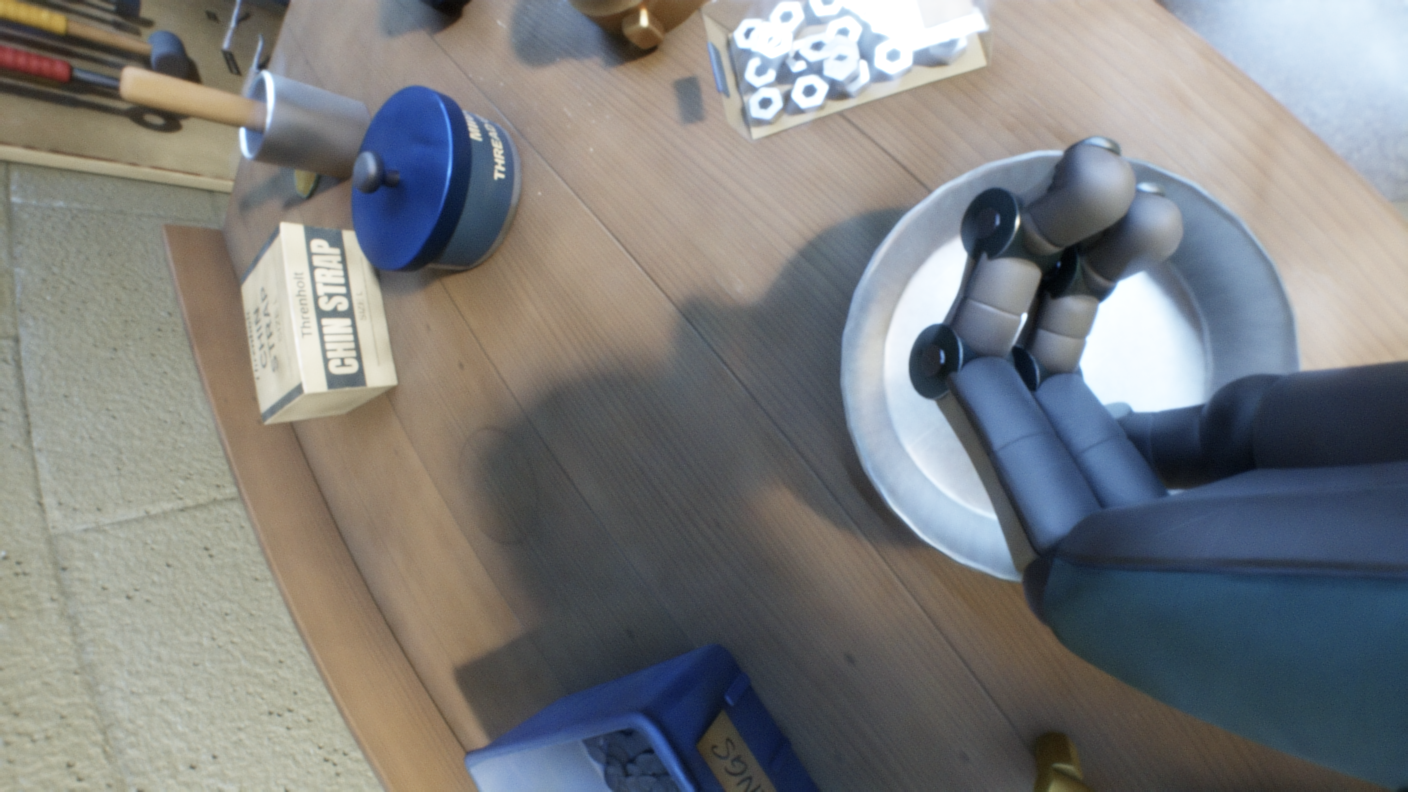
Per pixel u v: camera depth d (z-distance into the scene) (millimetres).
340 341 313
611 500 262
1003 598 175
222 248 527
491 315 290
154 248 481
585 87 239
